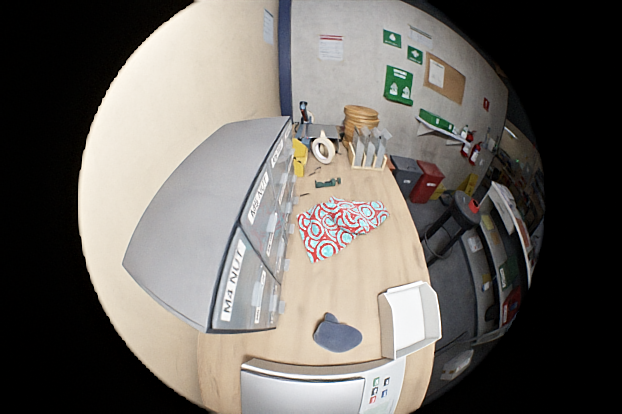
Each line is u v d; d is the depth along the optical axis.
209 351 0.178
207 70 0.237
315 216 0.428
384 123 1.343
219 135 0.299
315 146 0.657
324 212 0.436
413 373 0.122
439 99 0.964
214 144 0.264
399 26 0.459
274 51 0.654
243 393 0.073
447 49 0.412
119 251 0.082
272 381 0.110
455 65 0.528
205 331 0.064
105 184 0.056
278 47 0.641
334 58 0.908
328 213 0.446
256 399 0.067
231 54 0.298
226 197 0.158
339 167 0.664
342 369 0.162
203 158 0.226
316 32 0.700
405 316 0.257
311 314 0.289
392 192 0.562
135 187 0.135
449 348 0.423
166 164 0.215
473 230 1.267
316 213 0.429
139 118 0.103
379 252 0.395
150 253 0.097
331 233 0.427
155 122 0.151
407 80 0.931
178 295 0.078
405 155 1.581
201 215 0.139
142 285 0.068
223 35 0.196
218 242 0.119
